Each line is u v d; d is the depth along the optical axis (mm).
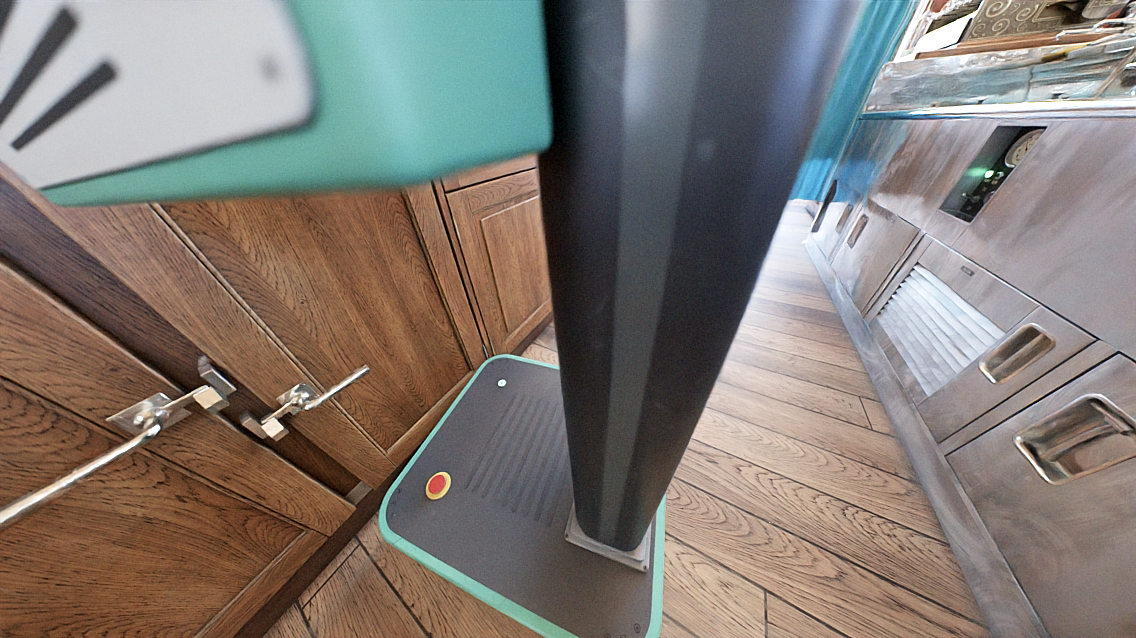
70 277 243
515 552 392
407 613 499
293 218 377
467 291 730
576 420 201
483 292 784
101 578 284
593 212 103
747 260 98
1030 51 1005
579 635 316
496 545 401
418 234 559
